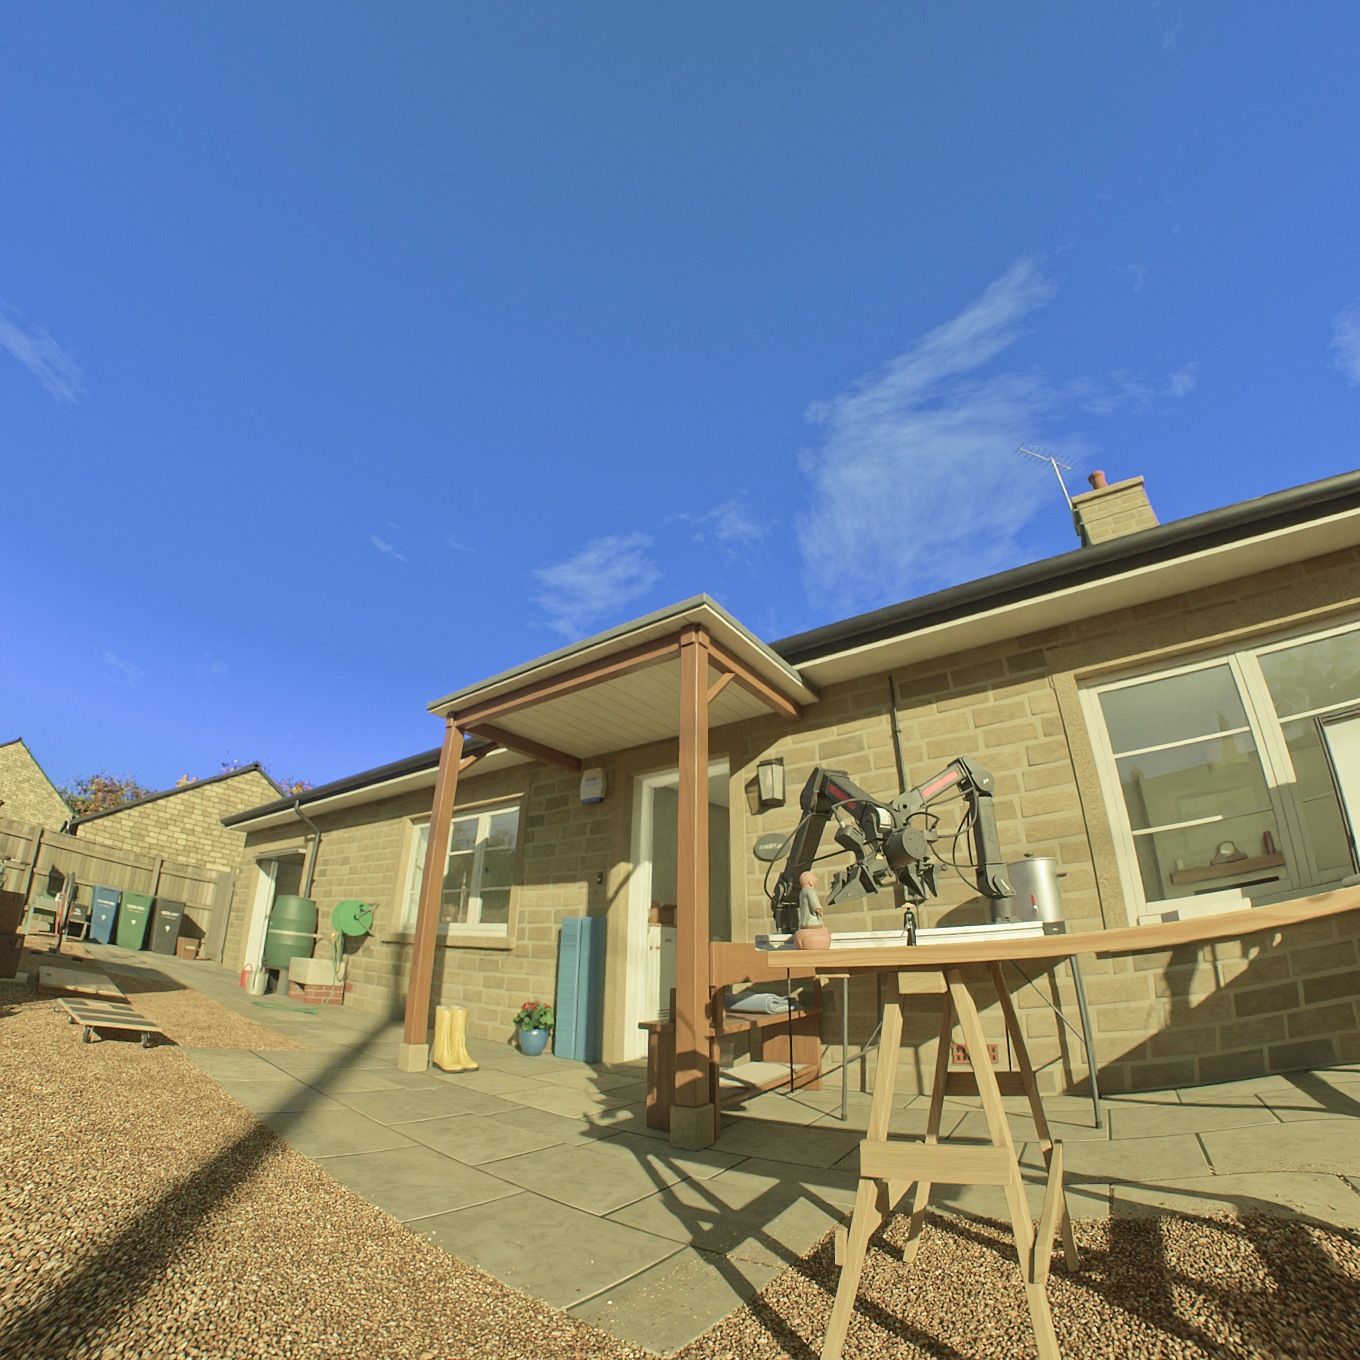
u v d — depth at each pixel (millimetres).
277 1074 2512
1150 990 2315
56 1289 743
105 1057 1962
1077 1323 741
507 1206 1423
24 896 3273
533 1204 1456
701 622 2940
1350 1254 800
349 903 5793
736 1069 2840
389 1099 2421
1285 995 1958
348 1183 1405
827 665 3583
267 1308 737
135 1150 1213
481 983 4739
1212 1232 915
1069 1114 2058
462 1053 3331
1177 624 2752
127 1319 688
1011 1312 816
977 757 3158
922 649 3392
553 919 4520
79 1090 1512
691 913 2387
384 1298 859
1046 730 2991
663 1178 1723
